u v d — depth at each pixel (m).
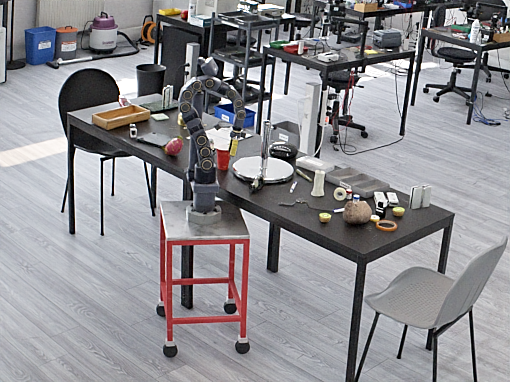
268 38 9.914
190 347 3.926
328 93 6.230
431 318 3.665
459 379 4.117
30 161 5.531
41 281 4.158
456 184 6.507
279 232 4.682
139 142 4.206
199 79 3.543
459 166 6.883
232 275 4.189
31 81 7.149
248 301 4.423
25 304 3.926
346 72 7.037
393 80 8.991
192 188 3.709
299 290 4.632
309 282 4.735
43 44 7.611
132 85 7.475
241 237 3.731
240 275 4.660
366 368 4.062
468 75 9.718
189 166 3.790
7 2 6.739
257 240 5.089
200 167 3.691
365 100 8.151
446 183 6.491
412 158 6.873
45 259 4.372
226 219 3.851
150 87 6.948
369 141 7.081
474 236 5.690
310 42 6.790
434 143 7.306
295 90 8.097
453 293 3.433
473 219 5.948
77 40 8.312
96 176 5.508
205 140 3.647
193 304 4.285
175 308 4.213
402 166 6.669
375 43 7.030
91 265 4.424
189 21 6.873
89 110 4.524
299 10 9.271
